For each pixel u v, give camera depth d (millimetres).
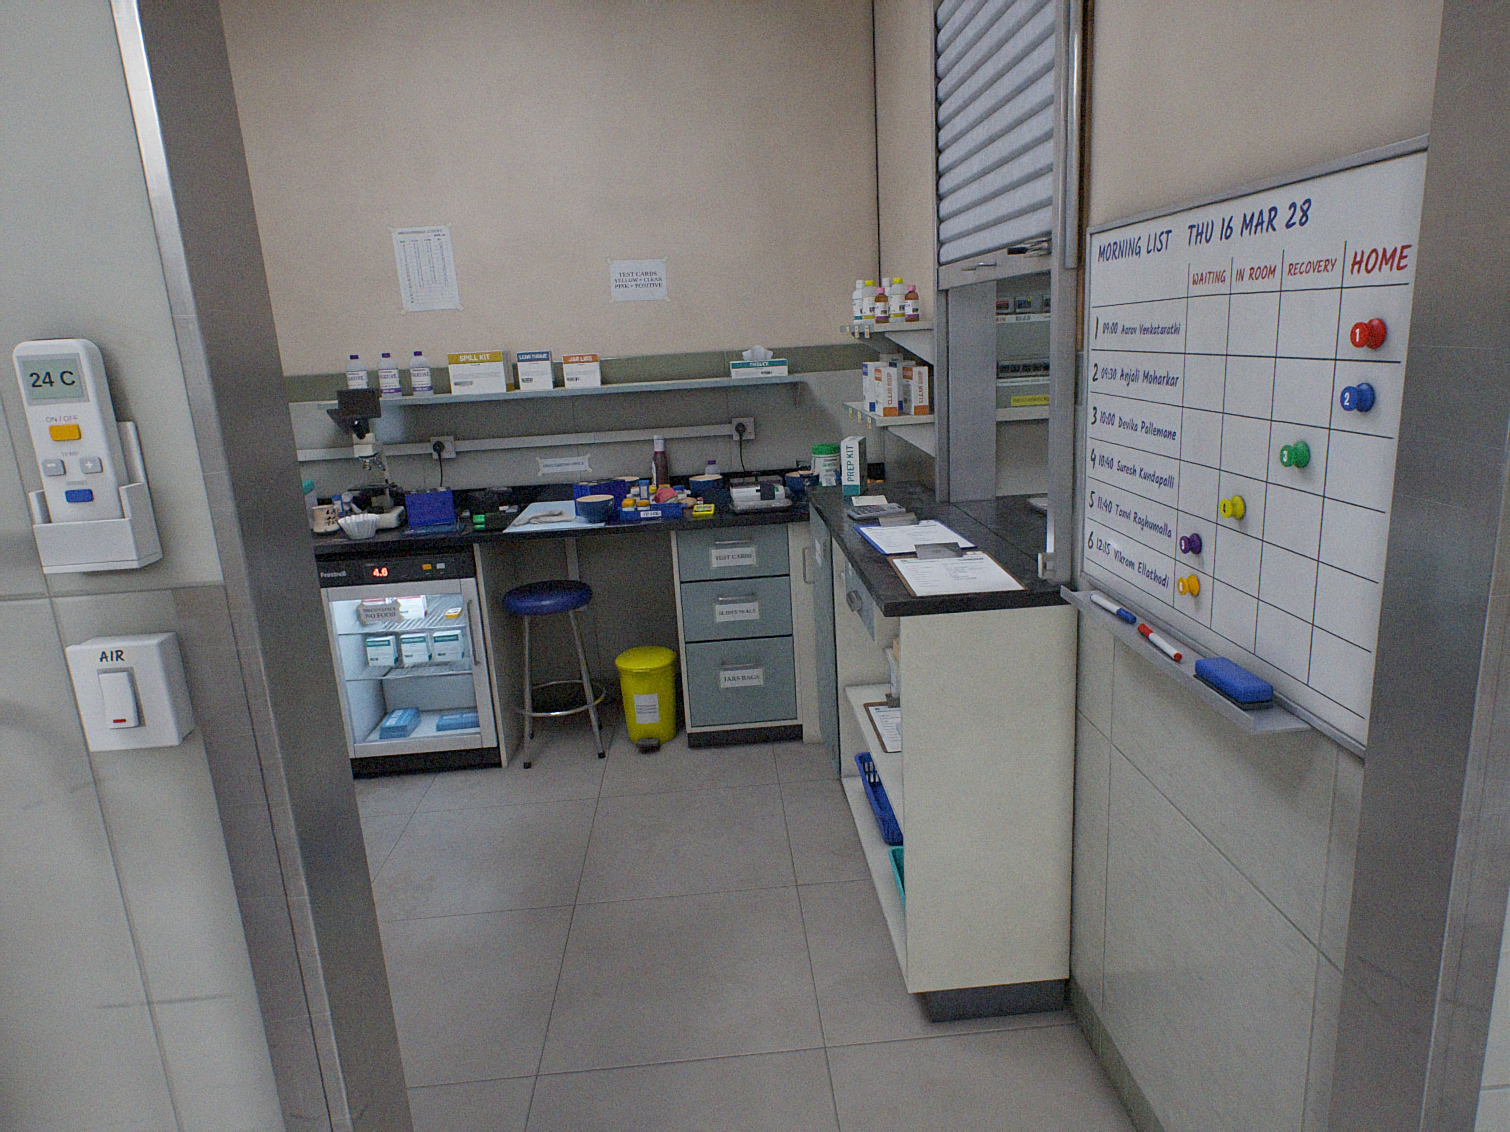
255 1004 823
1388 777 947
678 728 3632
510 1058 2002
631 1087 1907
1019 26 1892
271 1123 852
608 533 3174
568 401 3654
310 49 3319
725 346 3652
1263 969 1273
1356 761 1055
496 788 3225
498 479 3705
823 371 3693
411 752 3318
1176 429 1378
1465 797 853
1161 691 1515
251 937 806
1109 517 1632
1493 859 873
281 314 3515
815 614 3212
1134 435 1515
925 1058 1939
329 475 3657
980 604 1821
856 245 3598
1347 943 1030
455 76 3370
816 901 2489
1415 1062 937
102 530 688
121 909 794
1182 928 1499
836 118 3488
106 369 694
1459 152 807
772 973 2221
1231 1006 1364
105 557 692
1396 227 919
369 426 3625
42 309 682
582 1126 1819
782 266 3597
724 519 3190
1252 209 1153
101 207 669
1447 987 900
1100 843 1813
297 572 819
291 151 3390
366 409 3278
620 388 3456
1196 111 1304
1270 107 1138
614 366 3635
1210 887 1401
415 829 2980
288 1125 851
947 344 2710
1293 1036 1214
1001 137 2055
